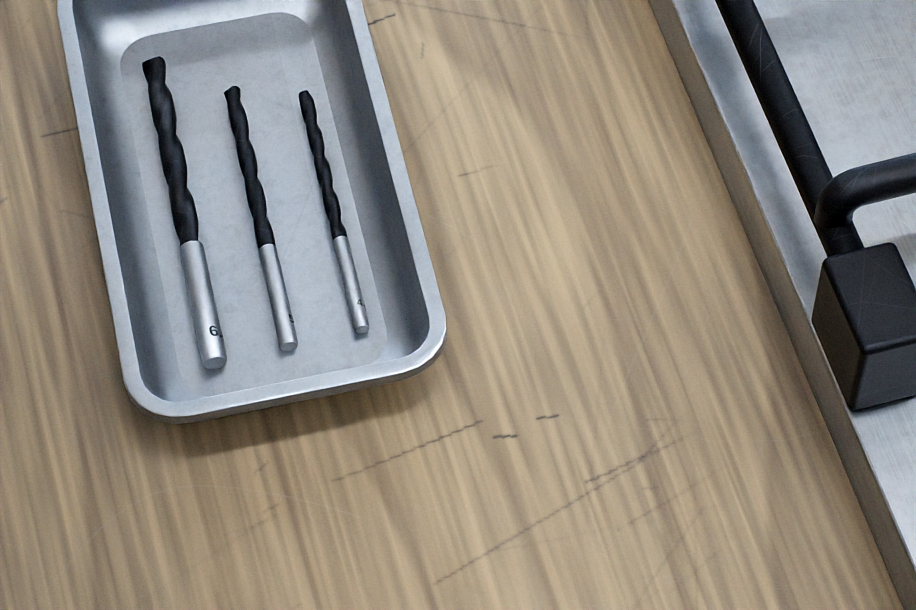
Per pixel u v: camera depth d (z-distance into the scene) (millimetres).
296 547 647
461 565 643
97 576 644
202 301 676
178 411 647
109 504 655
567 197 705
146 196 706
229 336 680
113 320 662
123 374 653
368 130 706
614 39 735
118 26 737
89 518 653
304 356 677
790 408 667
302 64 731
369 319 683
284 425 667
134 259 689
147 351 672
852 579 639
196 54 733
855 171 634
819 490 653
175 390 670
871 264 629
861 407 638
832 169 681
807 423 664
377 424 666
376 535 648
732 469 657
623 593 638
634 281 689
